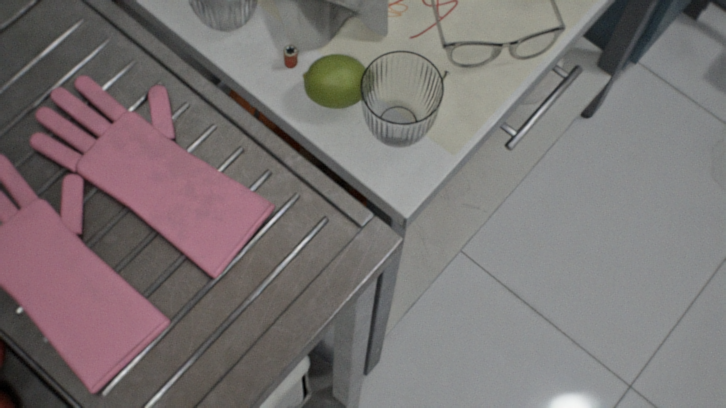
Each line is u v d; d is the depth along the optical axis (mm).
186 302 940
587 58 1904
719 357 1869
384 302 1419
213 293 944
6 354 1203
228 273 953
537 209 1977
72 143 989
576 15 1110
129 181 971
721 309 1908
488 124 1049
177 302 939
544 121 1843
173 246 962
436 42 1087
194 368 914
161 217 957
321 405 1628
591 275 1925
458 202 1767
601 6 1119
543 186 1998
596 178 2011
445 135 1041
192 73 1035
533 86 1089
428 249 1728
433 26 1096
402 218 1009
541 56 1086
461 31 1095
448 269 1916
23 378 1192
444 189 1776
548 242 1949
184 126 1016
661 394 1835
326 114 1045
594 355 1859
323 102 1013
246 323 934
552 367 1846
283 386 1397
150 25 1572
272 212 981
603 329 1881
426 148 1034
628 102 2088
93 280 928
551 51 1090
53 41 1045
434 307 1883
